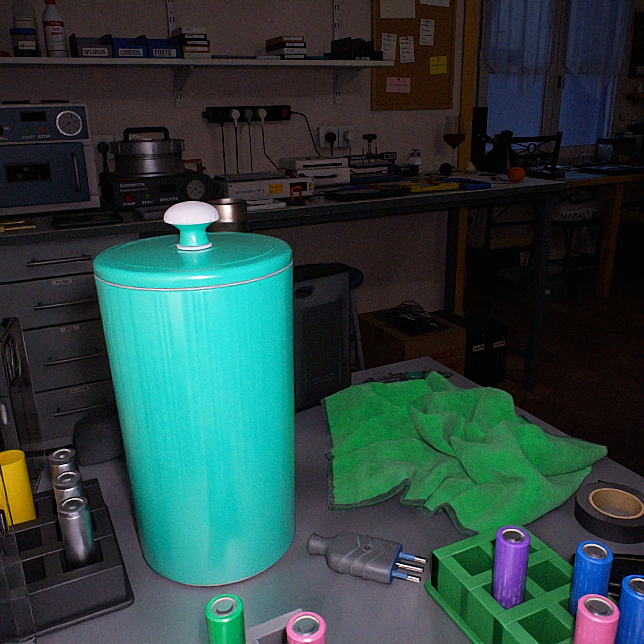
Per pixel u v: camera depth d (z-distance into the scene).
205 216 0.380
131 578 0.428
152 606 0.404
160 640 0.378
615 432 2.370
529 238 3.444
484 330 2.628
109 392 1.876
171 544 0.409
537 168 3.988
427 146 2.891
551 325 3.504
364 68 2.574
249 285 0.358
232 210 0.533
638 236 4.414
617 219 3.779
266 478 0.407
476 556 0.411
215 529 0.401
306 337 0.629
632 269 4.501
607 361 3.009
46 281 1.710
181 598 0.410
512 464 0.478
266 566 0.429
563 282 3.892
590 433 2.367
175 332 0.353
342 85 2.557
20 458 0.447
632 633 0.318
